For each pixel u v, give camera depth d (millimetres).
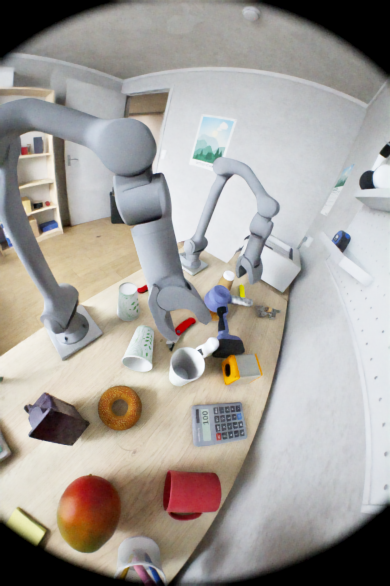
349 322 268
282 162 1142
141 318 520
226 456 281
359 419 140
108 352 409
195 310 268
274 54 483
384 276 211
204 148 1447
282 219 1408
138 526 140
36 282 257
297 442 221
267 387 435
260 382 445
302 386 336
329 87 542
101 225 2400
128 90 1377
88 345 405
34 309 1104
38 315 1083
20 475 134
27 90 602
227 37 449
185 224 2085
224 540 122
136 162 151
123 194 182
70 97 1010
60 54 540
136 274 667
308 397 289
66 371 336
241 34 391
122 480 206
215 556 94
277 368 532
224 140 1300
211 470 253
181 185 1830
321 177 1015
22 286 1211
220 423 328
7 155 121
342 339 293
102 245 2000
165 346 470
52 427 187
